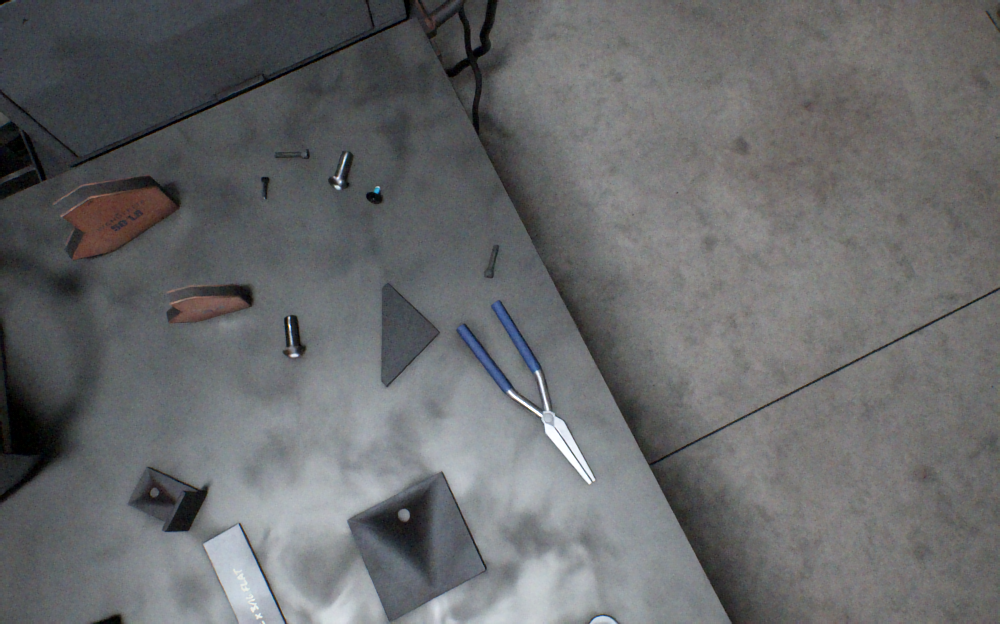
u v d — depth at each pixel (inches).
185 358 36.87
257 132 39.07
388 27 52.33
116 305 37.39
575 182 75.18
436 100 39.36
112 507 35.58
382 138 38.98
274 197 38.40
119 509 35.56
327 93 39.46
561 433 35.85
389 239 37.96
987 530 68.75
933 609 67.52
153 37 43.36
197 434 36.18
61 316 37.30
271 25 46.62
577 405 36.33
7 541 35.32
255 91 39.49
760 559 68.34
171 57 45.29
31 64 41.27
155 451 36.04
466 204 38.29
